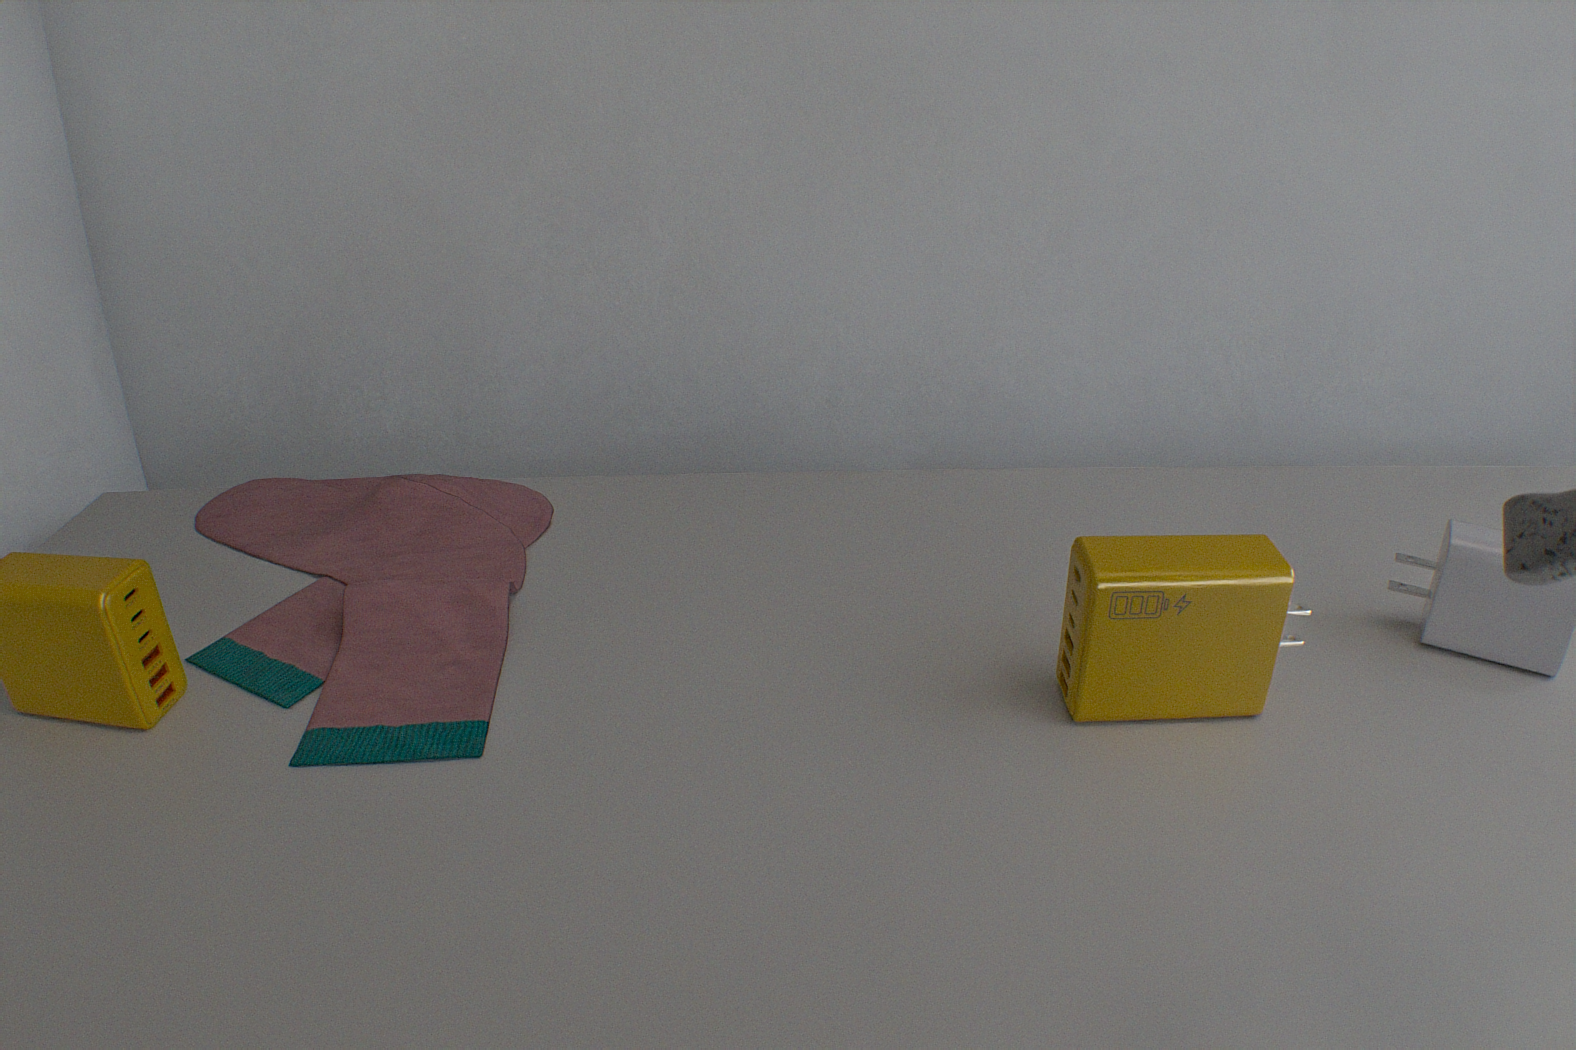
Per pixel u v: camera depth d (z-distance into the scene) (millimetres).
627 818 321
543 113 557
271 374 628
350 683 382
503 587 418
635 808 325
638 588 448
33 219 535
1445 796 311
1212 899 281
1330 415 626
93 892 283
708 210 581
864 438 641
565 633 417
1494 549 359
